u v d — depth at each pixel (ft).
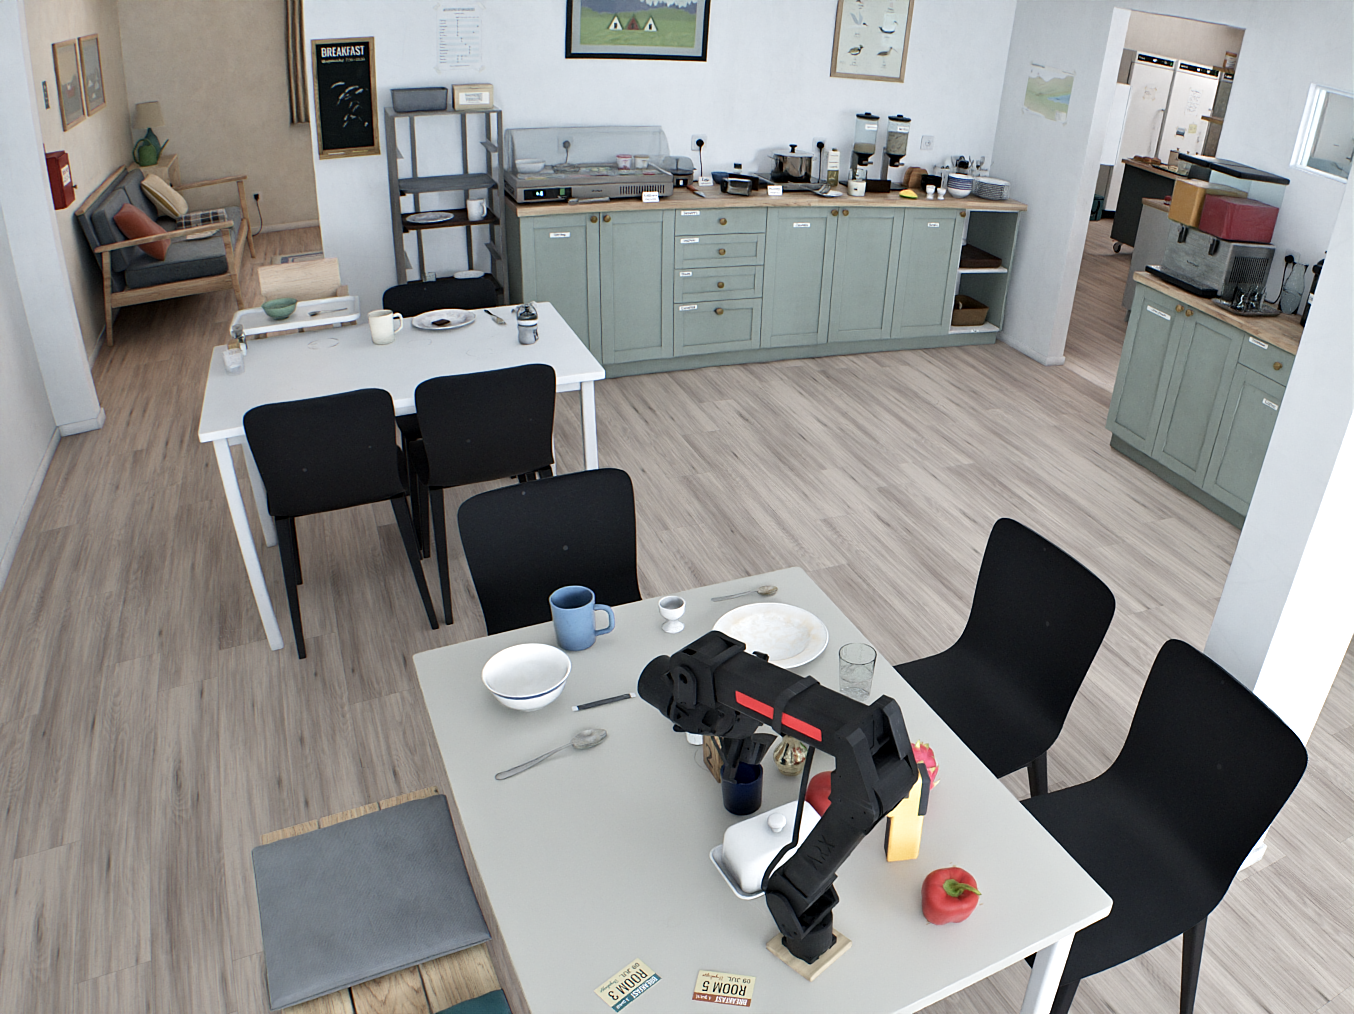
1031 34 16.766
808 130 16.115
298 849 4.945
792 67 15.240
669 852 4.491
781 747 4.984
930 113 17.279
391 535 10.464
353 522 10.548
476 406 8.270
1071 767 9.304
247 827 6.764
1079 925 4.635
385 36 11.223
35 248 9.594
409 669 8.687
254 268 18.052
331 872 4.875
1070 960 5.621
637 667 5.552
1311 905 8.330
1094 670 10.680
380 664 8.658
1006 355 19.082
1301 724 7.616
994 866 4.807
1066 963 5.601
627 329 14.676
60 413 10.921
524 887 4.145
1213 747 6.309
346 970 4.439
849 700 3.385
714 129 15.119
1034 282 18.592
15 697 7.120
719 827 4.682
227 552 9.613
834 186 16.445
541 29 12.518
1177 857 6.465
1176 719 6.510
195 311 15.596
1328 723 10.630
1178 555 13.250
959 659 7.853
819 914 4.023
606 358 14.710
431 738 8.026
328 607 9.190
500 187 12.575
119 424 11.603
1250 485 13.662
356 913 4.699
